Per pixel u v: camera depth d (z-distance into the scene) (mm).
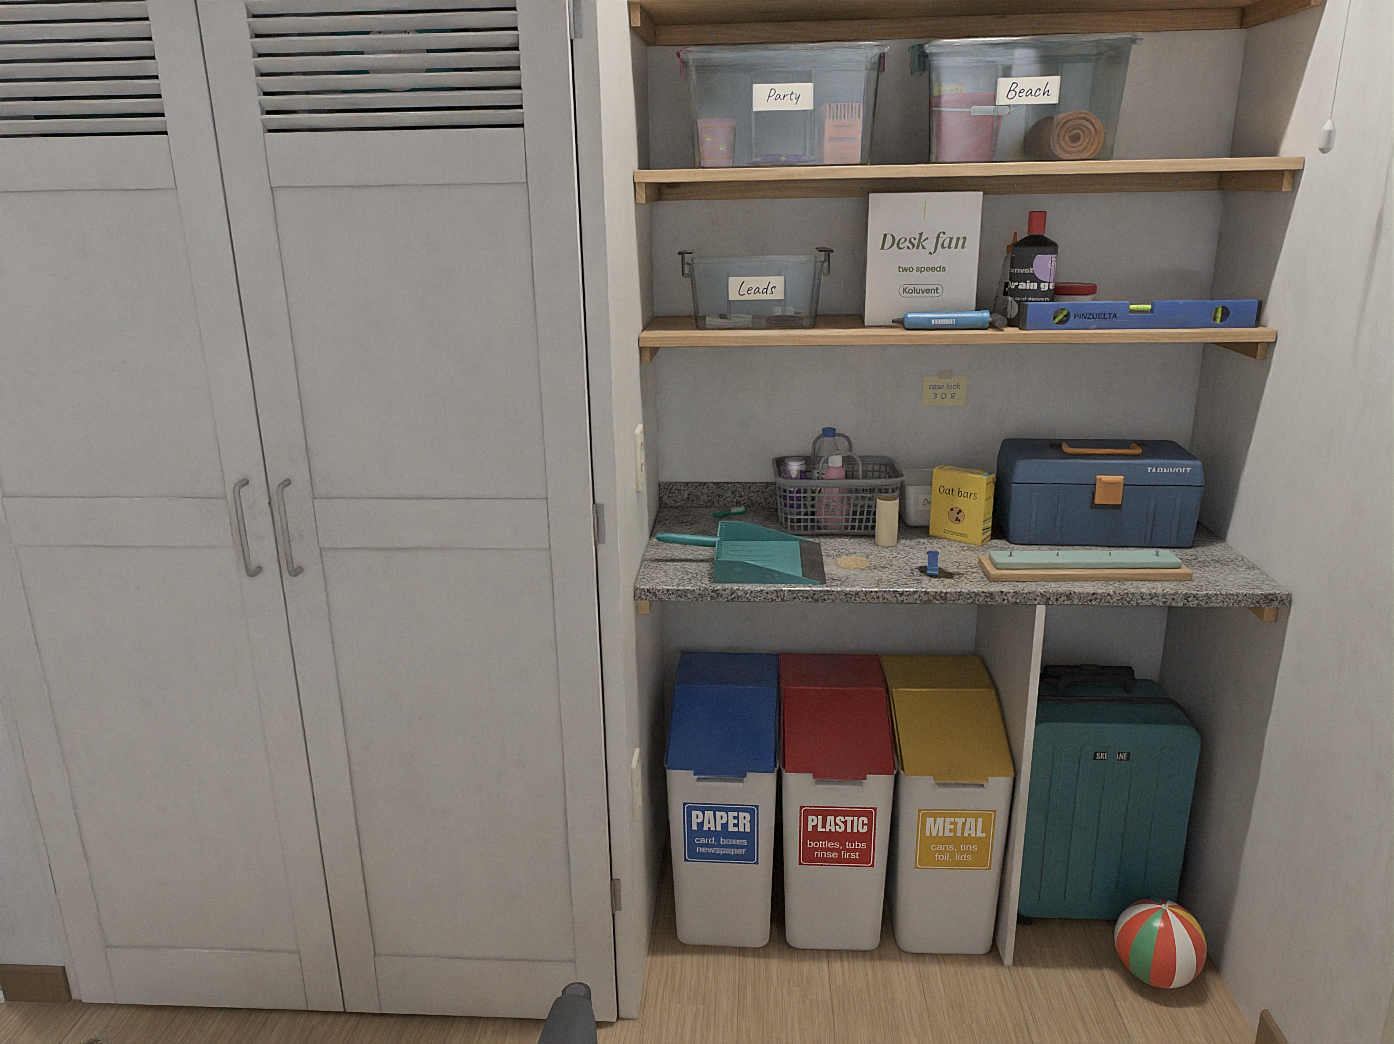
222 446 1787
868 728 2241
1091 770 2226
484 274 1673
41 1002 2210
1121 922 2198
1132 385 2359
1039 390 2377
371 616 1875
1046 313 2034
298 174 1638
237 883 2077
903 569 2076
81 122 1637
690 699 2326
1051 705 2272
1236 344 2117
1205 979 2212
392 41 1573
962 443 2426
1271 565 2009
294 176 1640
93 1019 2161
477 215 1646
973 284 2107
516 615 1855
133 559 1873
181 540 1847
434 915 2069
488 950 2086
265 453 1786
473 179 1622
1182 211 2239
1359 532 1715
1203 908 2311
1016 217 2266
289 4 1567
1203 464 2320
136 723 1979
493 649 1879
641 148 2122
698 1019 2129
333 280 1693
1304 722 1885
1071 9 2081
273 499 1811
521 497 1786
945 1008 2146
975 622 2561
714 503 2492
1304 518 1888
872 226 2097
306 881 2056
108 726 1985
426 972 2105
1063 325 2040
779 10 2021
